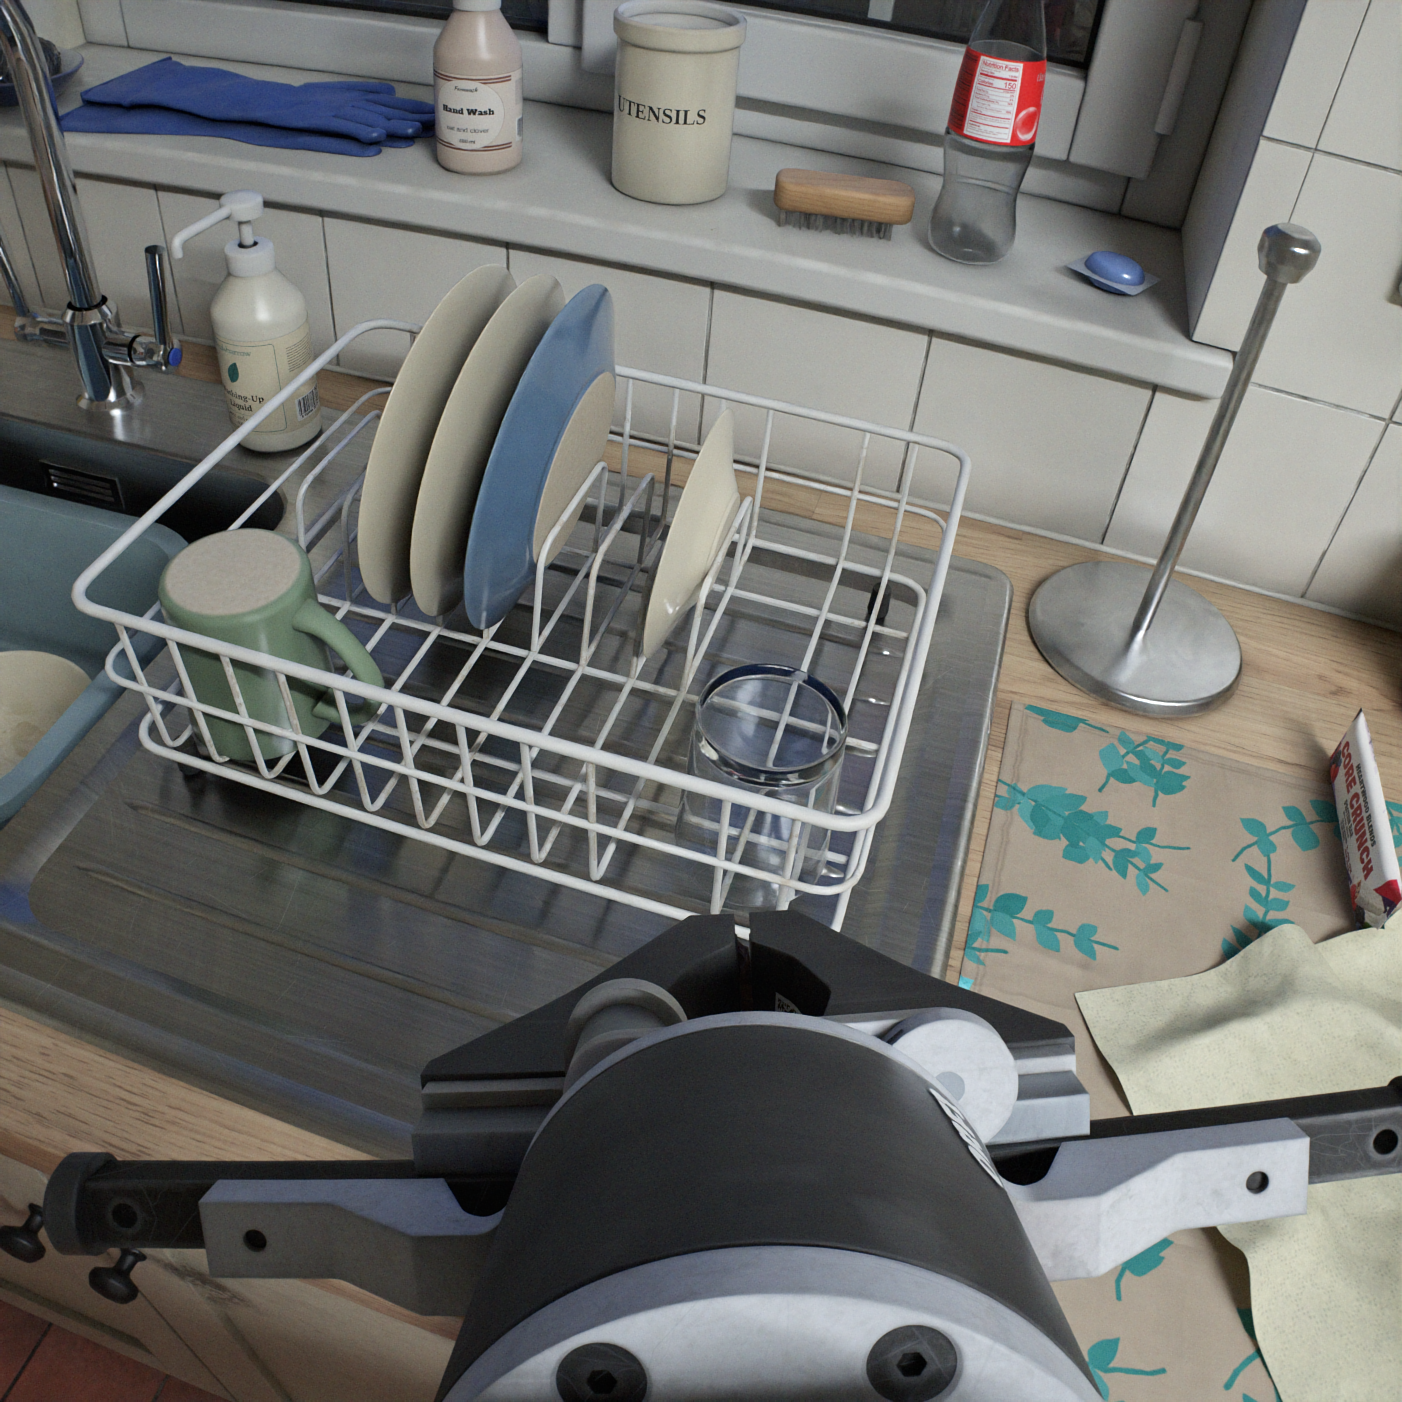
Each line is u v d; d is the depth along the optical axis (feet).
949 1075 0.420
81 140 2.739
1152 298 2.533
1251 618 2.644
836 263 2.479
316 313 2.951
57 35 3.205
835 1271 0.247
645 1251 0.262
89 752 2.036
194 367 3.016
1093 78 2.620
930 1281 0.252
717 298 2.634
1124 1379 1.444
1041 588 2.584
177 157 2.701
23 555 2.806
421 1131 0.462
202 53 3.242
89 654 2.935
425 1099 0.486
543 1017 0.570
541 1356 0.237
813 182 2.522
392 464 1.900
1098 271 2.499
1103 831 2.136
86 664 2.956
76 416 2.798
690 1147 0.312
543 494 1.965
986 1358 0.238
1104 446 2.603
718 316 2.663
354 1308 2.084
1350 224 2.135
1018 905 1.999
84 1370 3.813
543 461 1.924
